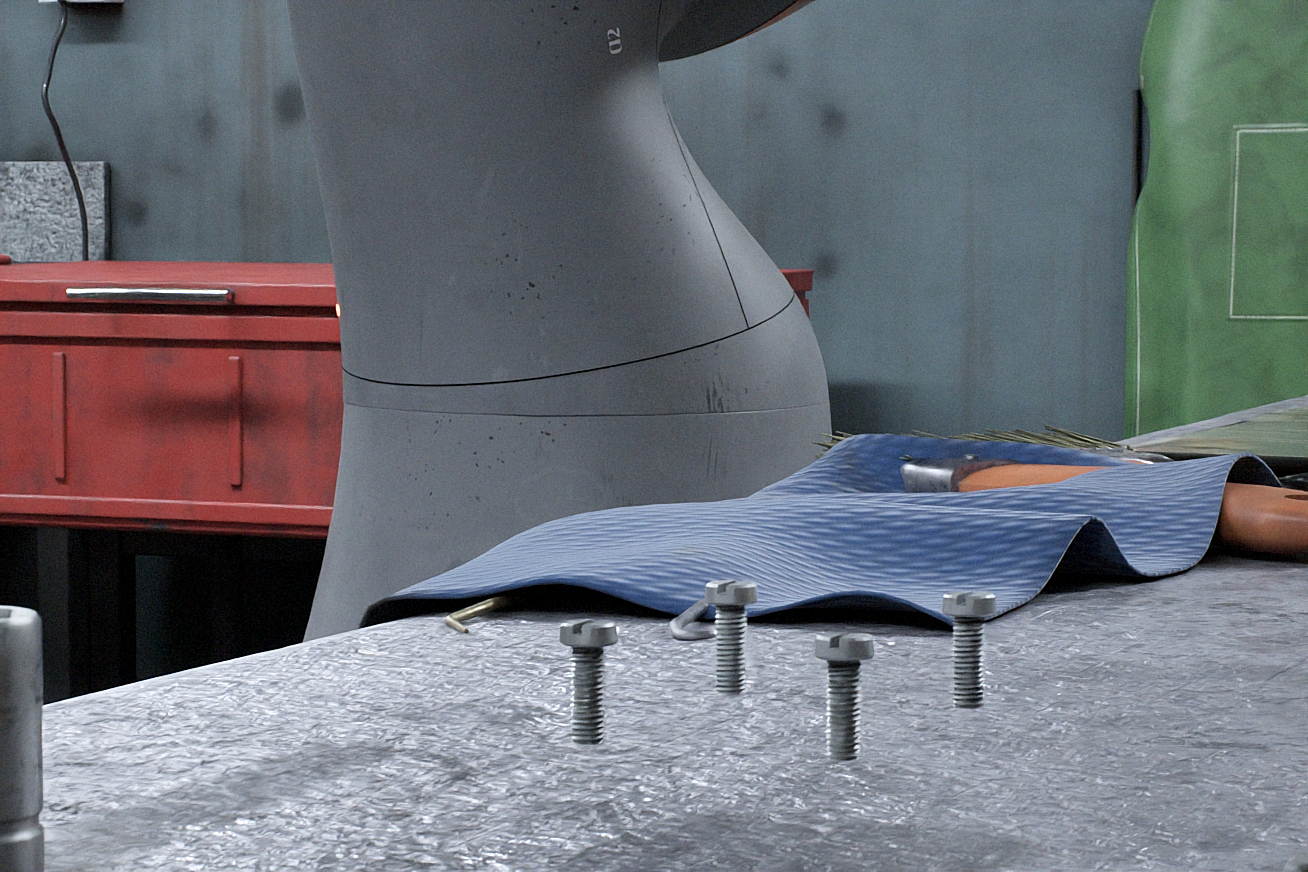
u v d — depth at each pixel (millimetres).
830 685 532
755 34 3930
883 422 3906
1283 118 3632
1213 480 1004
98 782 644
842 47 3895
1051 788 637
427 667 786
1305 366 3621
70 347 3528
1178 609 885
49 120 4129
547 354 1301
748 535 915
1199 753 674
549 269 1296
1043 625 855
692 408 1311
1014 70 3828
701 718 716
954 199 3861
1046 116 3819
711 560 885
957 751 677
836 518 927
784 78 3921
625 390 1303
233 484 3470
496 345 1304
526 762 665
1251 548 987
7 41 4267
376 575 1331
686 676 773
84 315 3515
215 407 3474
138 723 710
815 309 3926
